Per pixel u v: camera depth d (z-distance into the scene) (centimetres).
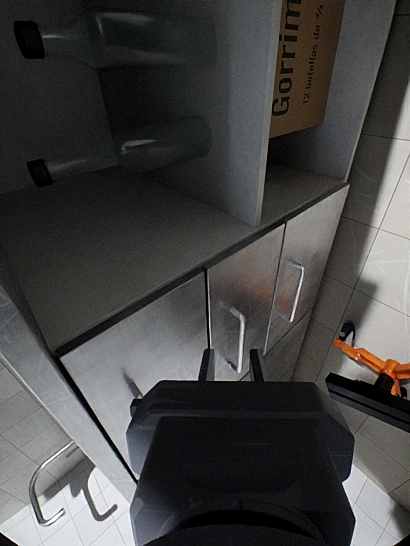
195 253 43.9
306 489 9.6
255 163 44.1
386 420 77.4
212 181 54.2
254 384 14.8
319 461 10.6
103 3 56.4
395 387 87.8
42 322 32.7
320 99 62.4
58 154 72.8
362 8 52.6
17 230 51.9
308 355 128.0
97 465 40.5
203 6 39.1
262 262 52.6
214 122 47.1
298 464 10.5
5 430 100.1
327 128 67.5
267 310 65.7
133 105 64.3
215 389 14.6
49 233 50.6
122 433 44.2
